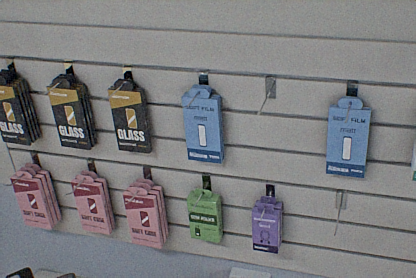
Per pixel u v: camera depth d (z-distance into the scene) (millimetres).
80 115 1362
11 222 1805
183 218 1530
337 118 1180
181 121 1348
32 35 1340
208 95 1234
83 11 1281
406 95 1138
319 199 1353
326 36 1139
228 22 1188
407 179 1247
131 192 1440
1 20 1365
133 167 1480
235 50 1198
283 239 1461
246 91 1247
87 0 1262
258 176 1370
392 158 1229
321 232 1409
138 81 1321
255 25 1173
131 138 1376
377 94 1156
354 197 1318
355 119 1168
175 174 1449
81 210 1560
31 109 1443
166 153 1418
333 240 1411
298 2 1118
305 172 1321
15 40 1364
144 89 1328
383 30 1097
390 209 1306
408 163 1238
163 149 1414
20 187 1551
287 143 1291
